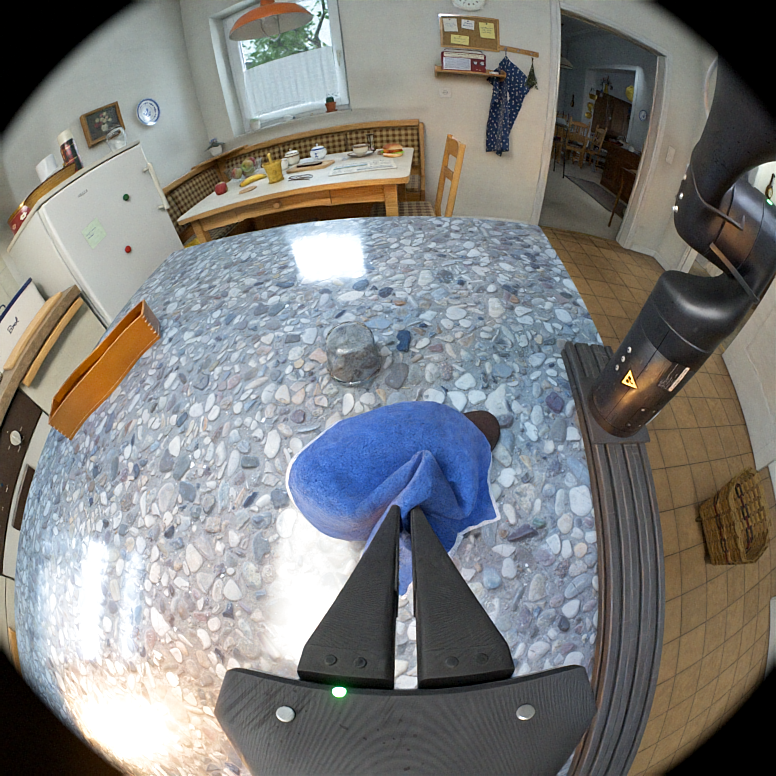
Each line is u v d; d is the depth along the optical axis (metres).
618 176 2.967
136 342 0.494
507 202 2.003
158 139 1.051
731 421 0.990
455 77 1.206
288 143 1.652
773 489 0.659
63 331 0.546
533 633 0.224
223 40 0.831
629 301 1.587
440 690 0.058
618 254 1.970
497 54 0.986
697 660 0.372
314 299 0.552
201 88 1.107
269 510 0.327
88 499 0.322
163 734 0.106
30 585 0.175
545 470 0.333
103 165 0.475
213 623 0.239
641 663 0.147
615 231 2.272
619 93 3.220
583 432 0.349
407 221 0.736
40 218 0.326
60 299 0.520
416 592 0.112
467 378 0.421
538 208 1.979
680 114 0.773
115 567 0.262
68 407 0.376
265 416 0.406
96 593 0.227
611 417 0.297
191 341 0.521
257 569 0.284
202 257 0.761
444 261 0.601
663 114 0.869
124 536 0.293
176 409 0.424
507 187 1.893
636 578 0.212
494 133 1.522
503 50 0.941
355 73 1.220
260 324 0.525
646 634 0.168
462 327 0.480
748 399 0.948
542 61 0.941
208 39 0.719
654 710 0.311
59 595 0.197
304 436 0.384
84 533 0.284
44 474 0.343
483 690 0.055
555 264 0.591
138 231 0.777
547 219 2.312
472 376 0.422
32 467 0.406
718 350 1.302
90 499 0.323
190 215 1.028
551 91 1.126
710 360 1.257
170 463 0.366
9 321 0.380
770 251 0.065
